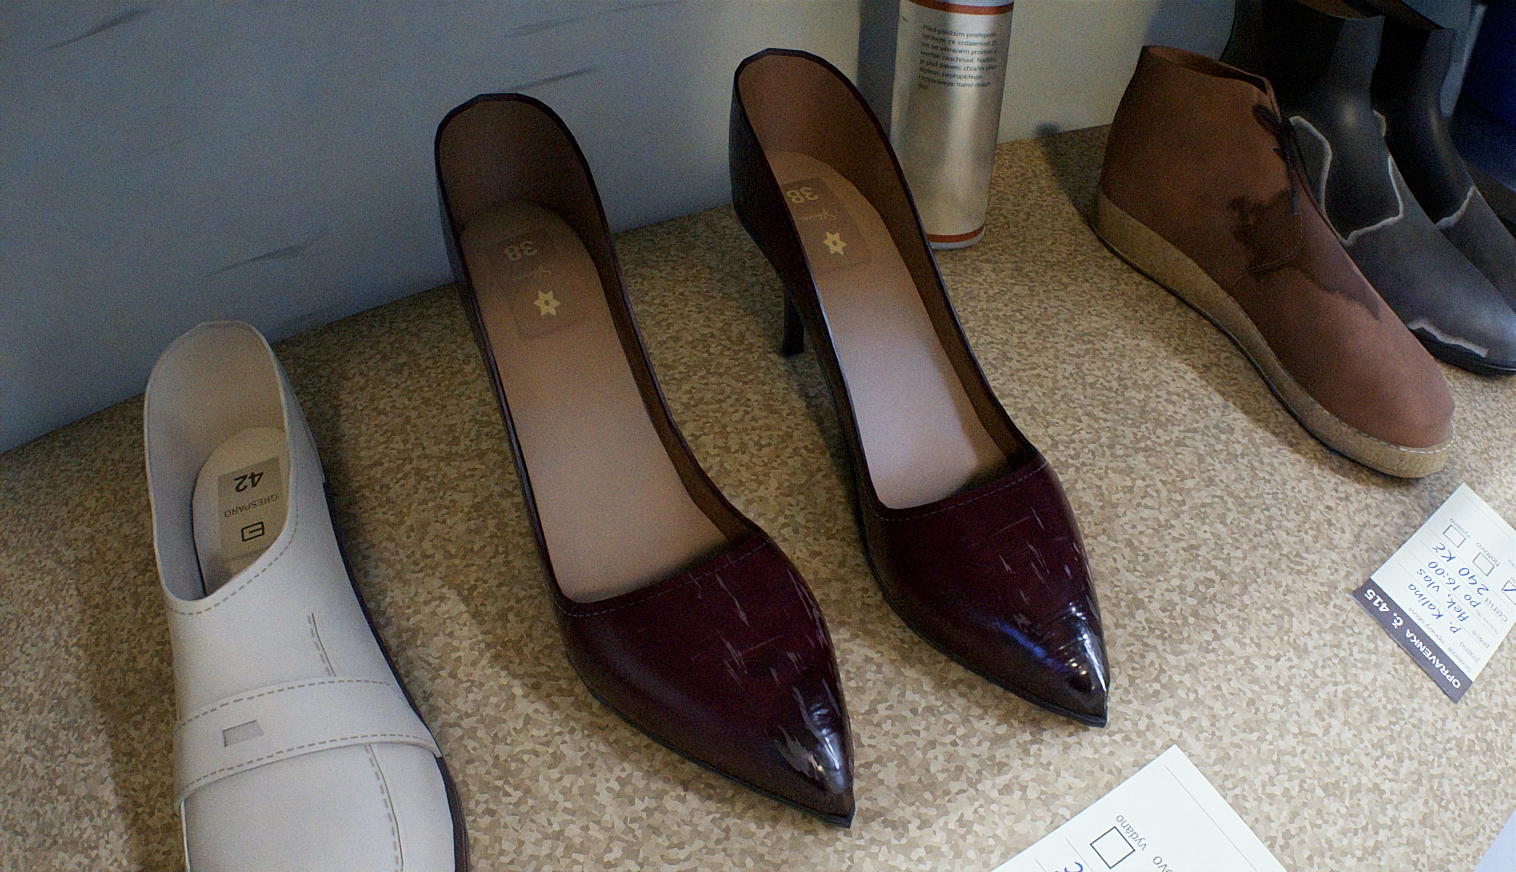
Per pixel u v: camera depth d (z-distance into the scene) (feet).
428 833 0.806
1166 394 1.487
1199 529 1.258
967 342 1.278
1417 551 1.207
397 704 0.884
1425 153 1.810
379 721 0.839
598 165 1.778
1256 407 1.468
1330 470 1.351
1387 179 1.656
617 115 1.731
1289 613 1.137
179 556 0.966
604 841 0.913
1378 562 1.199
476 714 1.023
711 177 1.932
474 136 1.198
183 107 1.257
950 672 1.086
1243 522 1.267
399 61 1.436
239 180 1.396
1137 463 1.360
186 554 1.016
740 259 1.761
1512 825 1.306
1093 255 1.817
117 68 1.142
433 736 0.996
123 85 1.166
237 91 1.300
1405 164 1.868
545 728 1.015
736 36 1.748
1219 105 1.479
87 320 1.354
